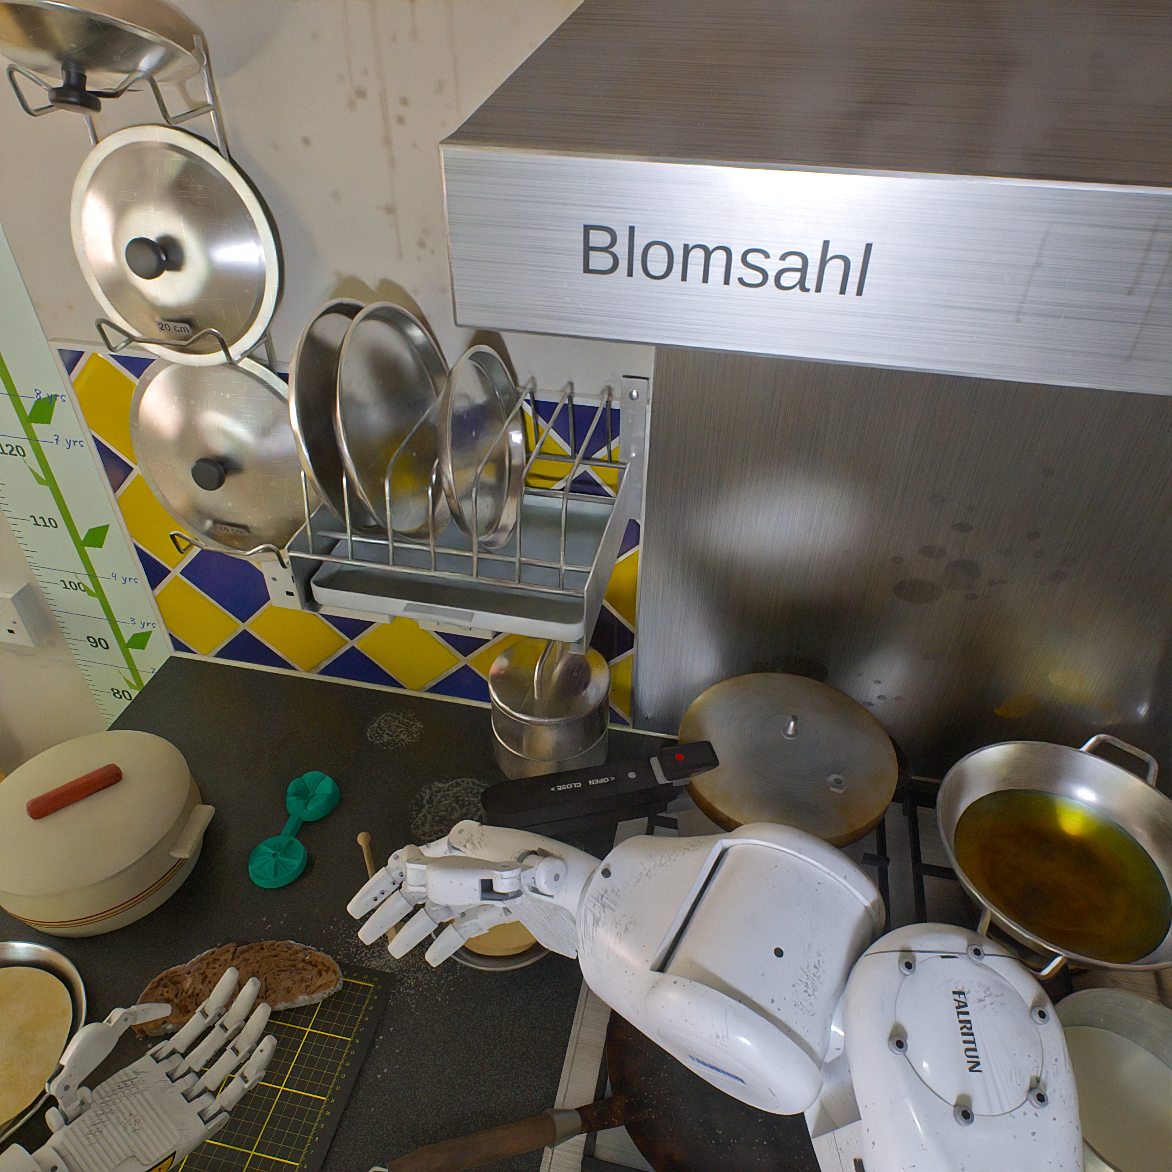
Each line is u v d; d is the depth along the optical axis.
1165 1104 0.674
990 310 0.231
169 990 0.799
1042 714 0.921
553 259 0.247
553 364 0.805
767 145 0.224
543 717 0.858
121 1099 0.630
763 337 0.248
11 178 0.805
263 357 0.866
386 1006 0.808
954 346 0.239
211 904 0.887
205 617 1.112
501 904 0.421
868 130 0.222
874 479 0.796
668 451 0.823
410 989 0.821
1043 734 0.937
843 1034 0.351
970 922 0.872
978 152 0.216
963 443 0.758
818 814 0.744
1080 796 0.897
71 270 0.852
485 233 0.247
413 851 0.463
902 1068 0.316
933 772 1.006
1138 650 0.848
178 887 0.894
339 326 0.741
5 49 0.615
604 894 0.408
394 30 0.664
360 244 0.774
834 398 0.757
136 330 0.823
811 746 0.789
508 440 0.817
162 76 0.675
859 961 0.348
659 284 0.245
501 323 0.262
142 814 0.848
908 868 0.919
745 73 0.232
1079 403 0.716
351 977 0.826
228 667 1.153
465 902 0.423
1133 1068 0.694
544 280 0.251
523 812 0.755
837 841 0.743
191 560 1.055
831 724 0.813
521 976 0.832
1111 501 0.762
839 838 0.741
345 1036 0.784
